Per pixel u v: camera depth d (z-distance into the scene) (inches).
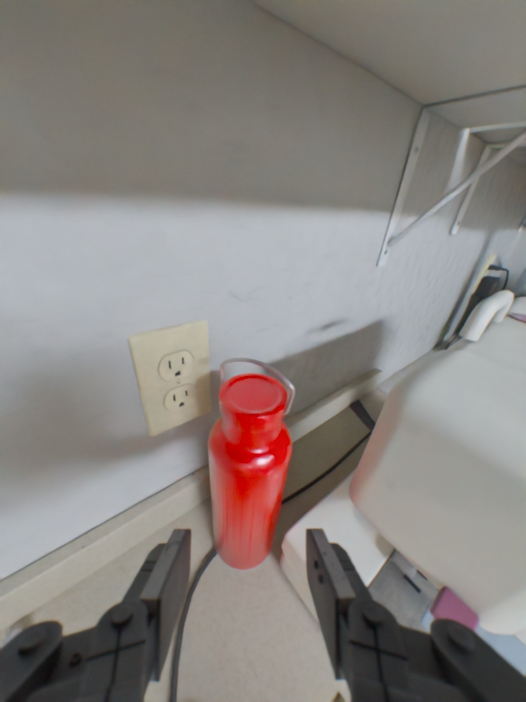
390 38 6.95
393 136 11.03
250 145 7.54
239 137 7.26
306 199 9.68
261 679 8.46
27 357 6.50
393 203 13.21
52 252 5.89
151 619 2.73
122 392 8.57
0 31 4.20
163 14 5.26
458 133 14.04
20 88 4.59
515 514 4.21
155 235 7.07
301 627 9.59
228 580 10.69
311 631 9.51
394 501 6.14
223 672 8.55
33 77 4.62
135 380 8.67
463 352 6.42
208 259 8.34
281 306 11.48
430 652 2.39
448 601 5.32
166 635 2.96
